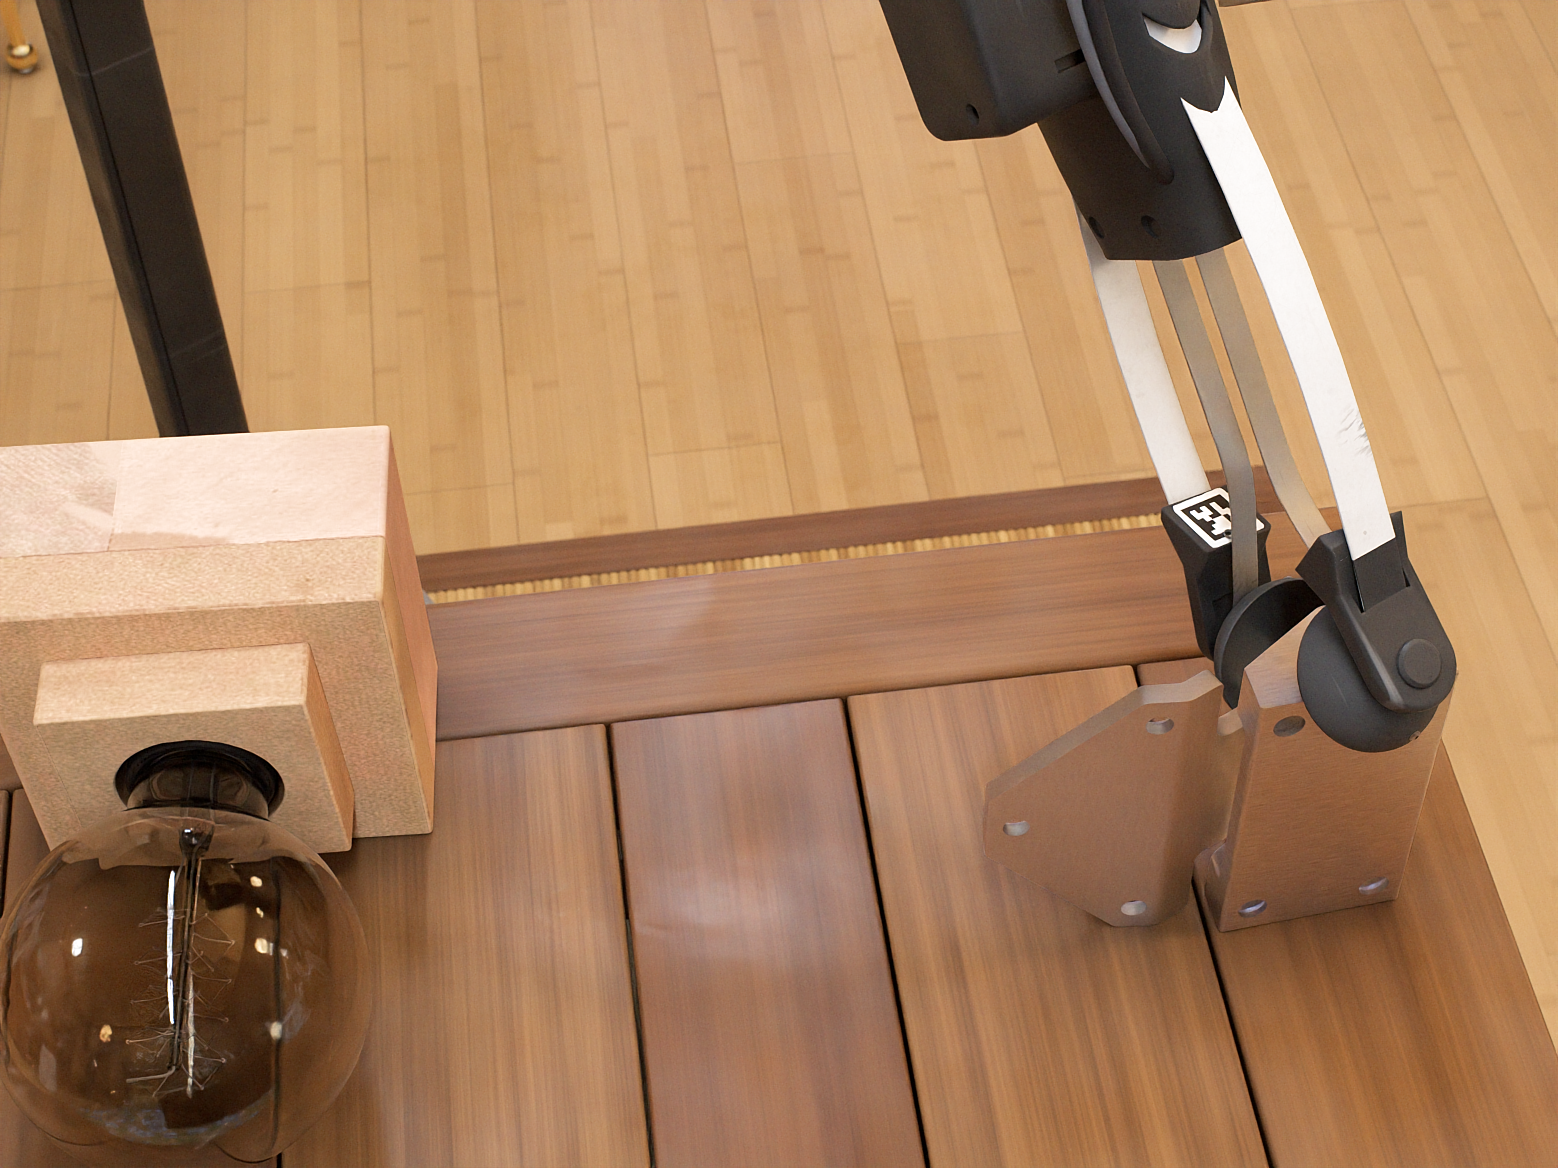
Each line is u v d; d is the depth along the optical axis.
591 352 1.934
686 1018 0.718
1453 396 1.886
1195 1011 0.716
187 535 0.689
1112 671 0.794
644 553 1.804
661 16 2.193
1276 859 0.710
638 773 0.773
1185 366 1.911
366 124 2.110
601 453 1.867
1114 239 0.645
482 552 1.808
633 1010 0.721
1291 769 0.679
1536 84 2.111
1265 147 2.068
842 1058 0.709
